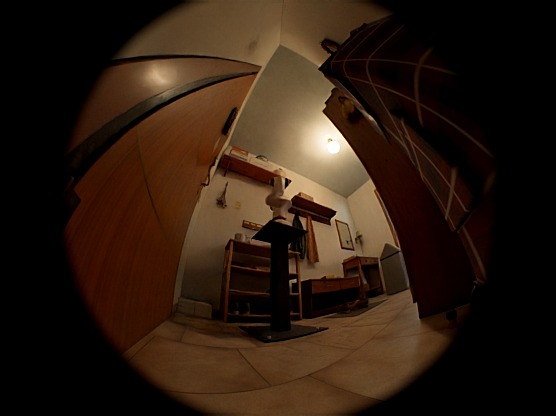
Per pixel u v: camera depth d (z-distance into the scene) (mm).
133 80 70
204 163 918
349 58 160
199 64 197
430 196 414
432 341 103
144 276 256
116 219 134
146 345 146
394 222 582
